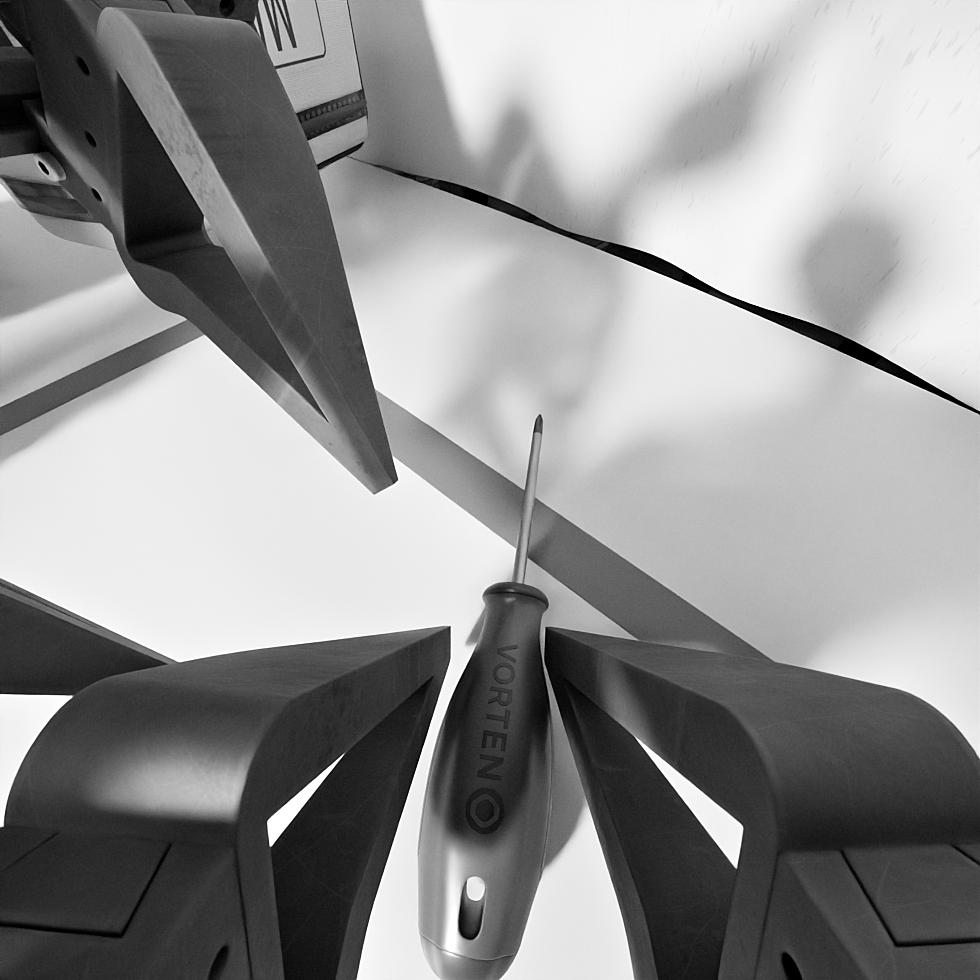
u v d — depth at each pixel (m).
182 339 0.187
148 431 0.153
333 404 0.075
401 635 0.080
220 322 0.076
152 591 0.117
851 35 0.137
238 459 0.146
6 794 0.087
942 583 0.125
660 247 0.242
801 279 0.198
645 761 0.067
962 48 0.125
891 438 0.162
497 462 0.149
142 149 0.061
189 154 0.053
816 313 0.206
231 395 0.166
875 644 0.114
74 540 0.126
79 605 0.114
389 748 0.069
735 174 0.190
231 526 0.131
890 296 0.181
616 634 0.114
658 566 0.127
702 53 0.172
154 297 0.082
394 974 0.074
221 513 0.133
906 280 0.174
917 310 0.177
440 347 0.187
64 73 0.053
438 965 0.062
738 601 0.121
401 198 0.289
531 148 0.249
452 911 0.064
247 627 0.112
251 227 0.057
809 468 0.152
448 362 0.180
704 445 0.157
